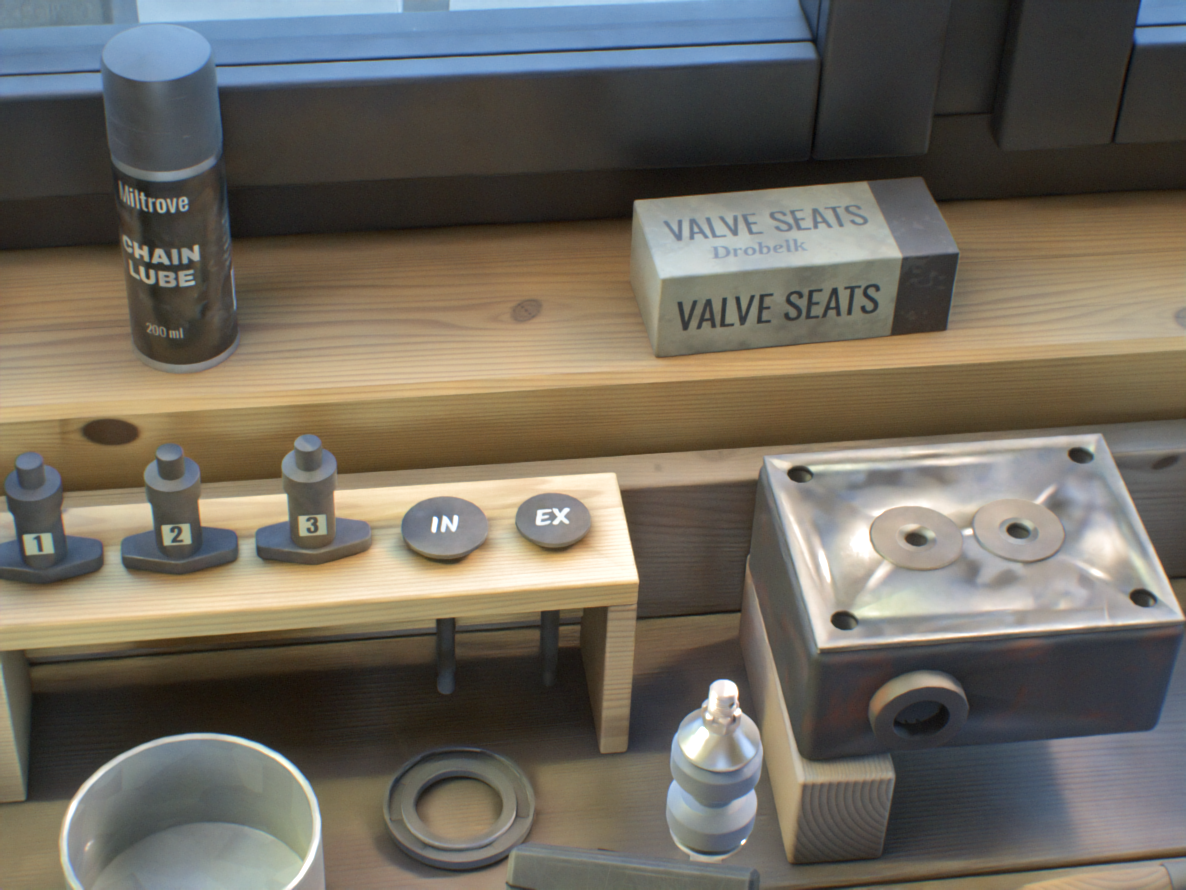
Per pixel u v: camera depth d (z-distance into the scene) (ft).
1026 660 3.404
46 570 3.433
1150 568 3.480
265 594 3.449
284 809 3.461
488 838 3.579
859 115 3.899
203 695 3.814
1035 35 3.843
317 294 3.883
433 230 4.028
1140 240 4.083
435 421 3.761
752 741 2.796
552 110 3.808
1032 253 4.043
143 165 3.460
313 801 3.337
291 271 3.927
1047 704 3.476
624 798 3.685
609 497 3.635
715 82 3.817
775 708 3.633
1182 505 3.978
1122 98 3.961
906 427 3.913
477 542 3.513
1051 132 3.978
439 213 3.993
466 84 3.753
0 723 3.512
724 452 3.838
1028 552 3.493
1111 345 3.870
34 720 3.761
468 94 3.766
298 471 3.405
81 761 3.701
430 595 3.463
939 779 3.738
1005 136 3.971
